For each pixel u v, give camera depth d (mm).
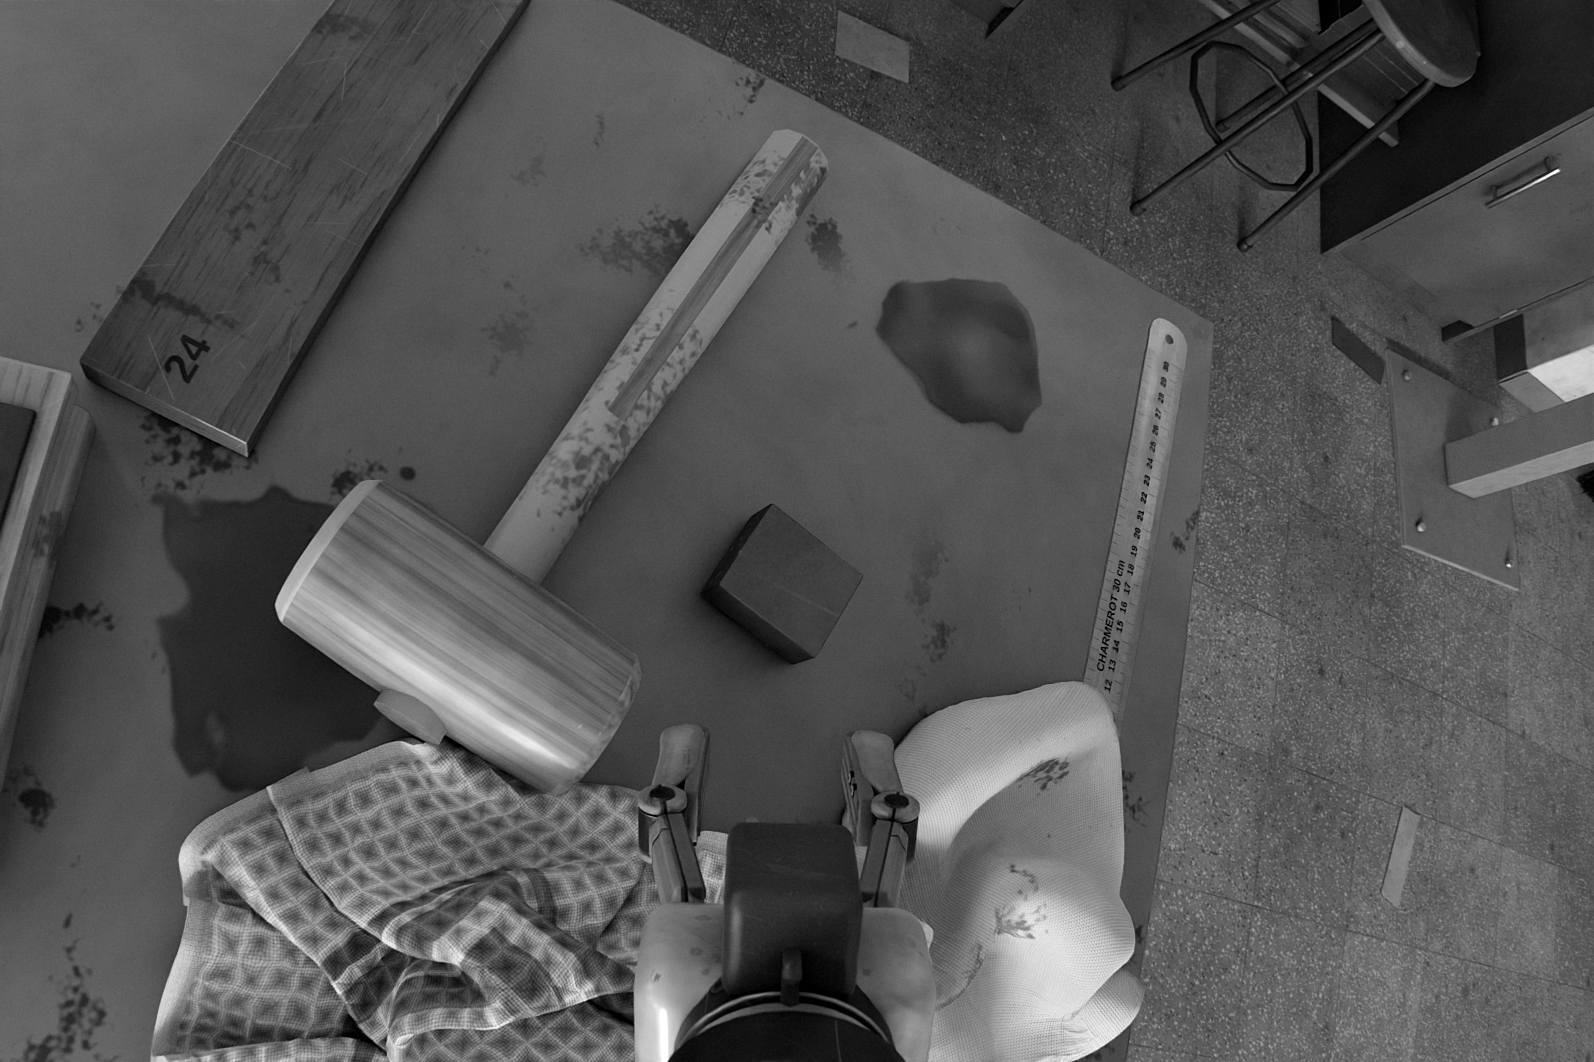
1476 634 2101
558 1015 331
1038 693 444
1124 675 497
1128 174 1944
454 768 344
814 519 447
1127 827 479
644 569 412
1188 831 1642
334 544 312
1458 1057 1813
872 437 469
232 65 386
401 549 320
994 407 502
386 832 346
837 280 481
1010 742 417
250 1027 306
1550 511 2358
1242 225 2059
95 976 301
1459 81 1496
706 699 410
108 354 330
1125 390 541
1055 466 509
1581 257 1913
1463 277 2080
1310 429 1998
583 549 403
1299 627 1856
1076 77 1952
